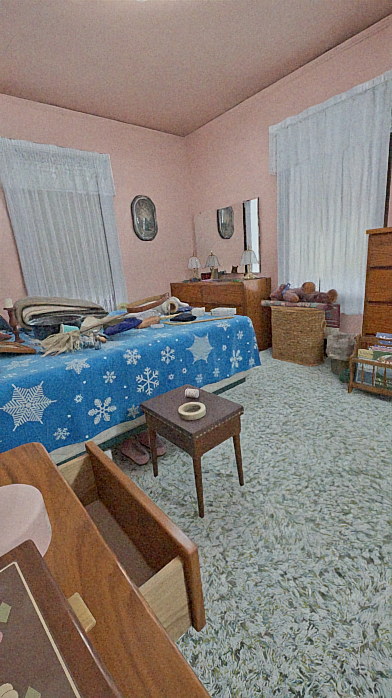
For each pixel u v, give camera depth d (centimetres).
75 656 16.5
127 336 180.0
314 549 107.1
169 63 236.0
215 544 112.9
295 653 79.2
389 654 77.5
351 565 100.5
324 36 219.9
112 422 148.3
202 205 381.6
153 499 137.2
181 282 376.8
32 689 15.2
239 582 98.4
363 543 107.7
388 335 209.4
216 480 146.6
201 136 355.1
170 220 383.0
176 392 147.6
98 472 56.6
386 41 207.9
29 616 18.6
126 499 47.4
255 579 98.9
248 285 304.8
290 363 293.9
